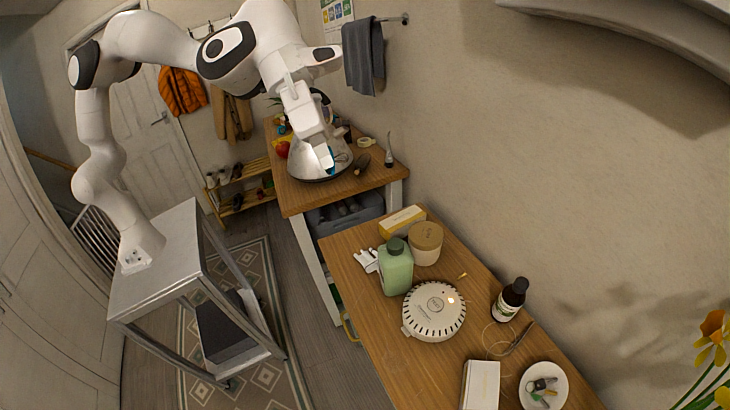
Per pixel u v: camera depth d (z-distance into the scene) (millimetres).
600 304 260
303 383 951
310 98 266
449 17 376
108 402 564
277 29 288
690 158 97
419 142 668
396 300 491
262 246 1698
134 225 539
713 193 70
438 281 515
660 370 122
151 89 1281
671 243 137
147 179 1623
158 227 738
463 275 513
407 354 396
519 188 394
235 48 274
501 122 382
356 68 679
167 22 276
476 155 476
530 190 371
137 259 569
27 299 318
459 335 410
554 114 277
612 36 141
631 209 196
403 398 332
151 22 246
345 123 923
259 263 1572
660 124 127
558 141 287
